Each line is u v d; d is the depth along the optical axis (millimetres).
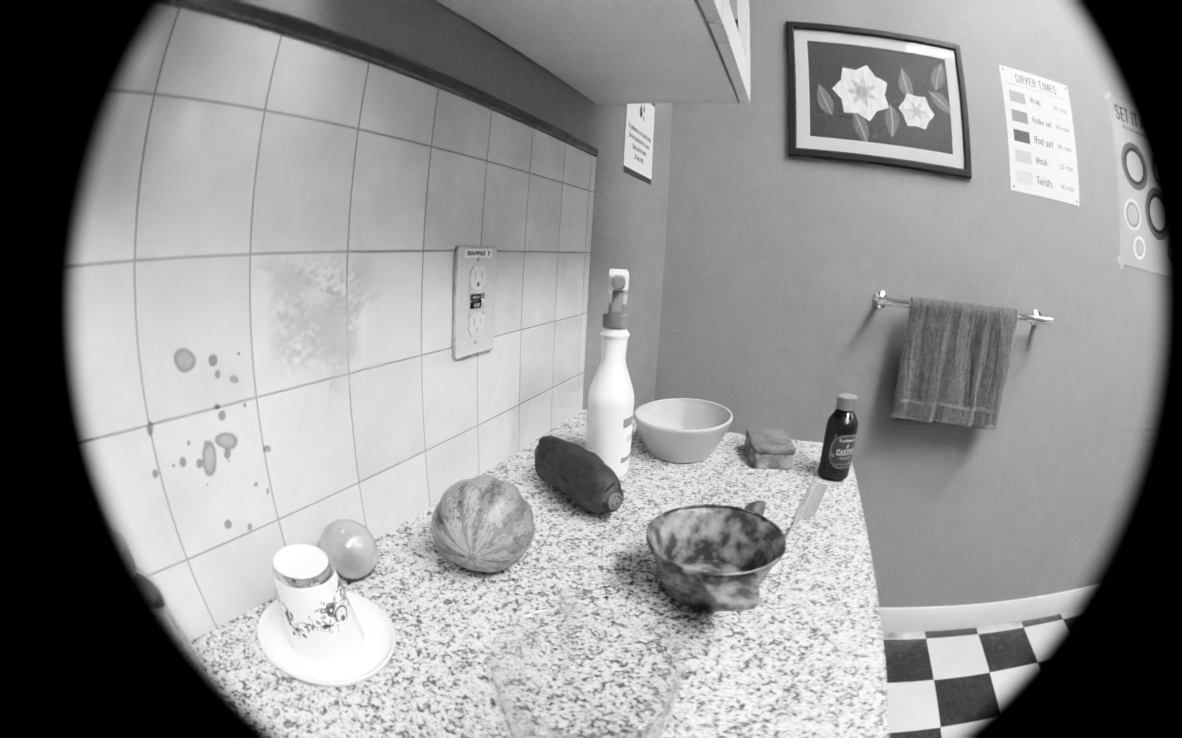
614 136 1014
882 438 1311
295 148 328
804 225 1344
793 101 1298
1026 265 1115
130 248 195
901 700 946
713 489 647
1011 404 1157
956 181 1176
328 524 372
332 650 253
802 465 726
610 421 658
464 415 601
